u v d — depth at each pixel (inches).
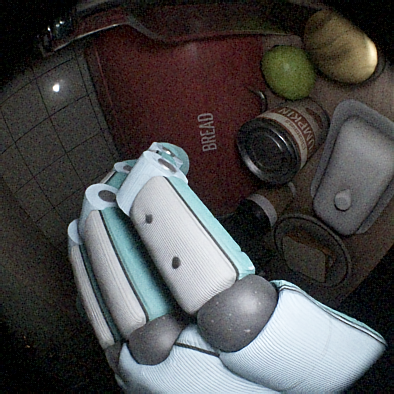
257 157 9.02
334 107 8.23
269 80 7.95
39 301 8.96
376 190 6.55
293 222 15.18
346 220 8.71
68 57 12.75
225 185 14.38
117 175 3.09
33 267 12.58
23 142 13.78
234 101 10.36
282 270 21.33
